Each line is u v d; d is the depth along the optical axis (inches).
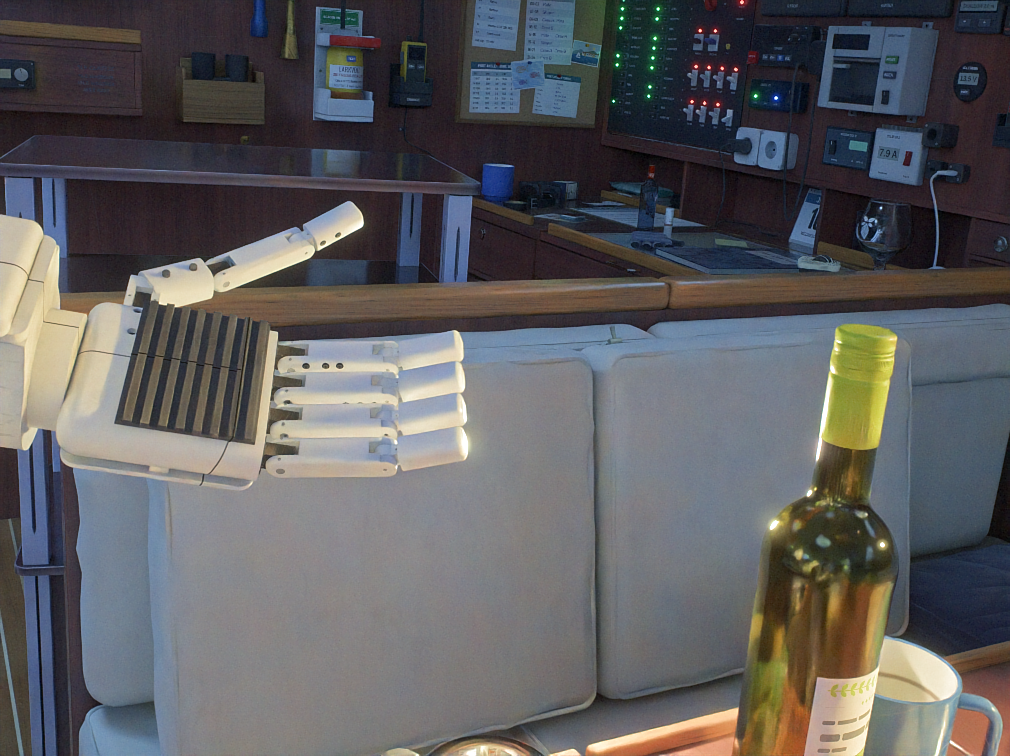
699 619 51.65
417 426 19.50
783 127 98.72
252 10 104.17
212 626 41.37
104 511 44.64
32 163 54.14
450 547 45.44
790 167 97.67
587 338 53.10
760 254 90.32
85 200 102.15
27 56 90.76
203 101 101.21
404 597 44.67
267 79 106.55
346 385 20.03
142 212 104.72
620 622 50.12
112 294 46.06
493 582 46.50
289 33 104.77
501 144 119.59
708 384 50.95
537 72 118.76
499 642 46.86
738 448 51.90
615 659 50.22
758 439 52.43
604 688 50.69
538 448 47.12
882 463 56.35
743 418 51.95
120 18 99.26
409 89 110.67
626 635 50.16
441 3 112.25
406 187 58.47
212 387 18.98
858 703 23.84
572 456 48.06
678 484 50.56
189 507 40.79
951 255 91.68
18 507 107.09
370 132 112.62
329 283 66.95
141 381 18.62
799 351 53.64
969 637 56.05
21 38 90.20
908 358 57.13
